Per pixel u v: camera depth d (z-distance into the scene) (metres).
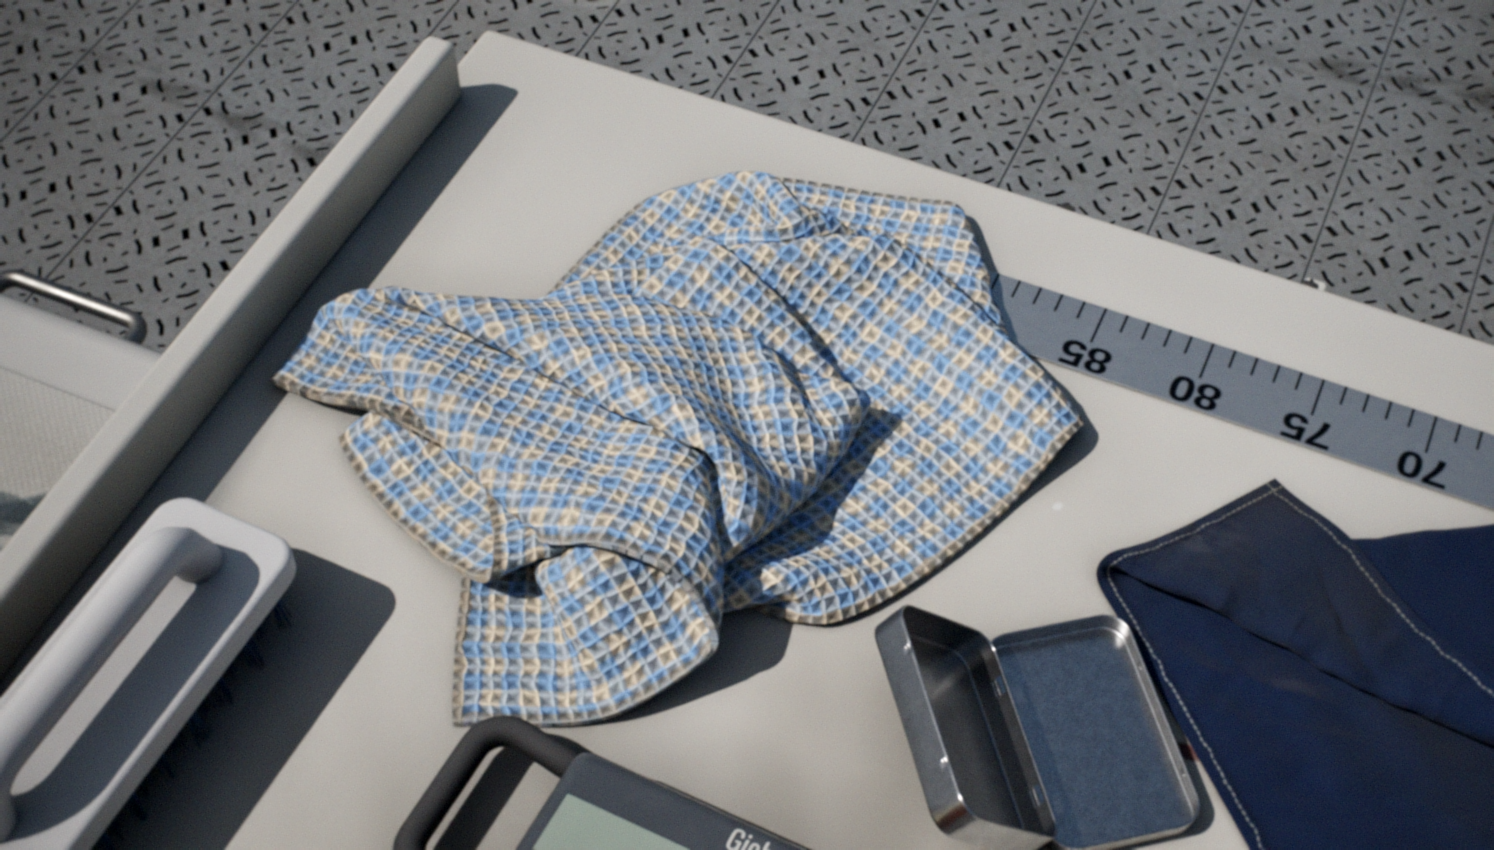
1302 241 2.160
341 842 0.726
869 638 0.788
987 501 0.825
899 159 0.953
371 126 0.905
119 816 0.729
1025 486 0.828
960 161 2.217
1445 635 0.794
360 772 0.744
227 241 2.110
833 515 0.819
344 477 0.827
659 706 0.766
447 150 0.946
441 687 0.767
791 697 0.770
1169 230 2.163
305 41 2.304
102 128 2.206
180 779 0.739
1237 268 0.917
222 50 2.291
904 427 0.848
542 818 0.703
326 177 0.884
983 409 0.847
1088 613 0.798
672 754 0.753
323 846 0.725
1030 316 0.892
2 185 2.149
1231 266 0.917
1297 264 2.138
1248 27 2.376
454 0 2.356
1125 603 0.799
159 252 2.094
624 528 0.755
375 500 0.820
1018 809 0.740
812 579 0.785
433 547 0.797
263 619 0.748
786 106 2.262
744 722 0.763
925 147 2.228
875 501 0.824
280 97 2.245
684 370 0.812
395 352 0.827
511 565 0.772
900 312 0.872
